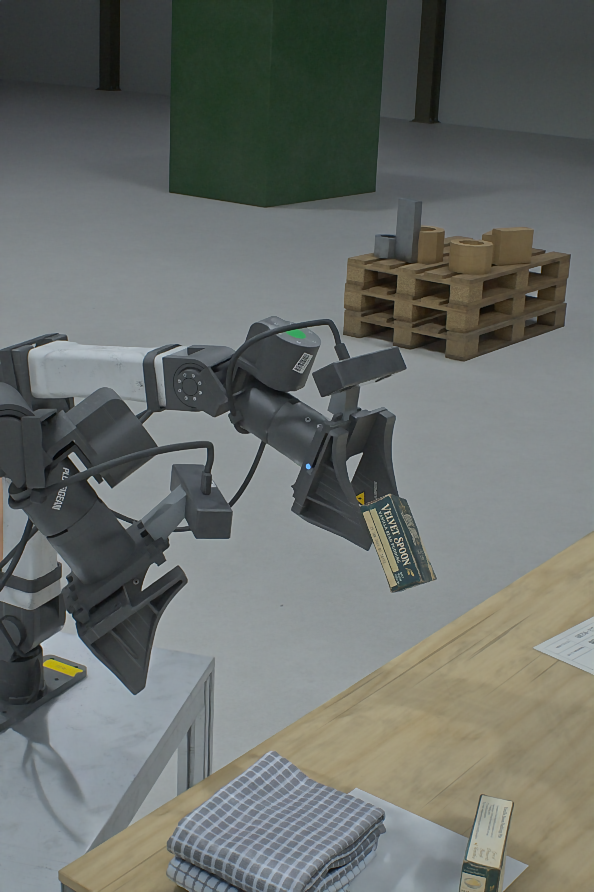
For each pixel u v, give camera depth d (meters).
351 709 1.563
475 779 1.430
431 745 1.494
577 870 1.282
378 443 1.345
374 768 1.443
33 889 1.296
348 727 1.524
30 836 1.379
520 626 1.795
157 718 1.620
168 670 1.738
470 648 1.726
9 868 1.326
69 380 1.446
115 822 1.445
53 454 1.051
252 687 3.579
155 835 1.308
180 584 1.081
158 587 1.082
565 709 1.584
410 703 1.583
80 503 1.074
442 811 1.370
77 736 1.572
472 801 1.390
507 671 1.670
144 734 1.584
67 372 1.444
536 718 1.561
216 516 1.067
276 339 1.310
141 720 1.614
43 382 1.454
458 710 1.571
